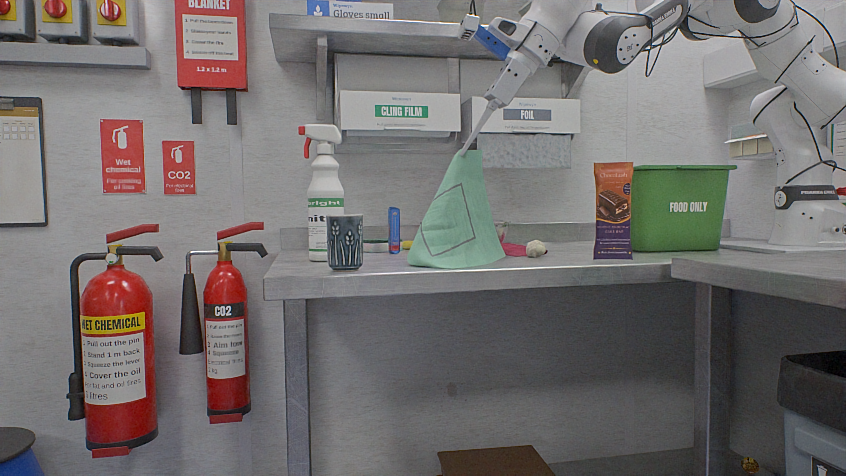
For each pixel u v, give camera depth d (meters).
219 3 1.495
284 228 1.583
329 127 1.189
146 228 1.423
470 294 1.728
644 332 1.857
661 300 1.864
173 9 1.515
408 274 0.975
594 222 1.776
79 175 1.489
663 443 1.894
